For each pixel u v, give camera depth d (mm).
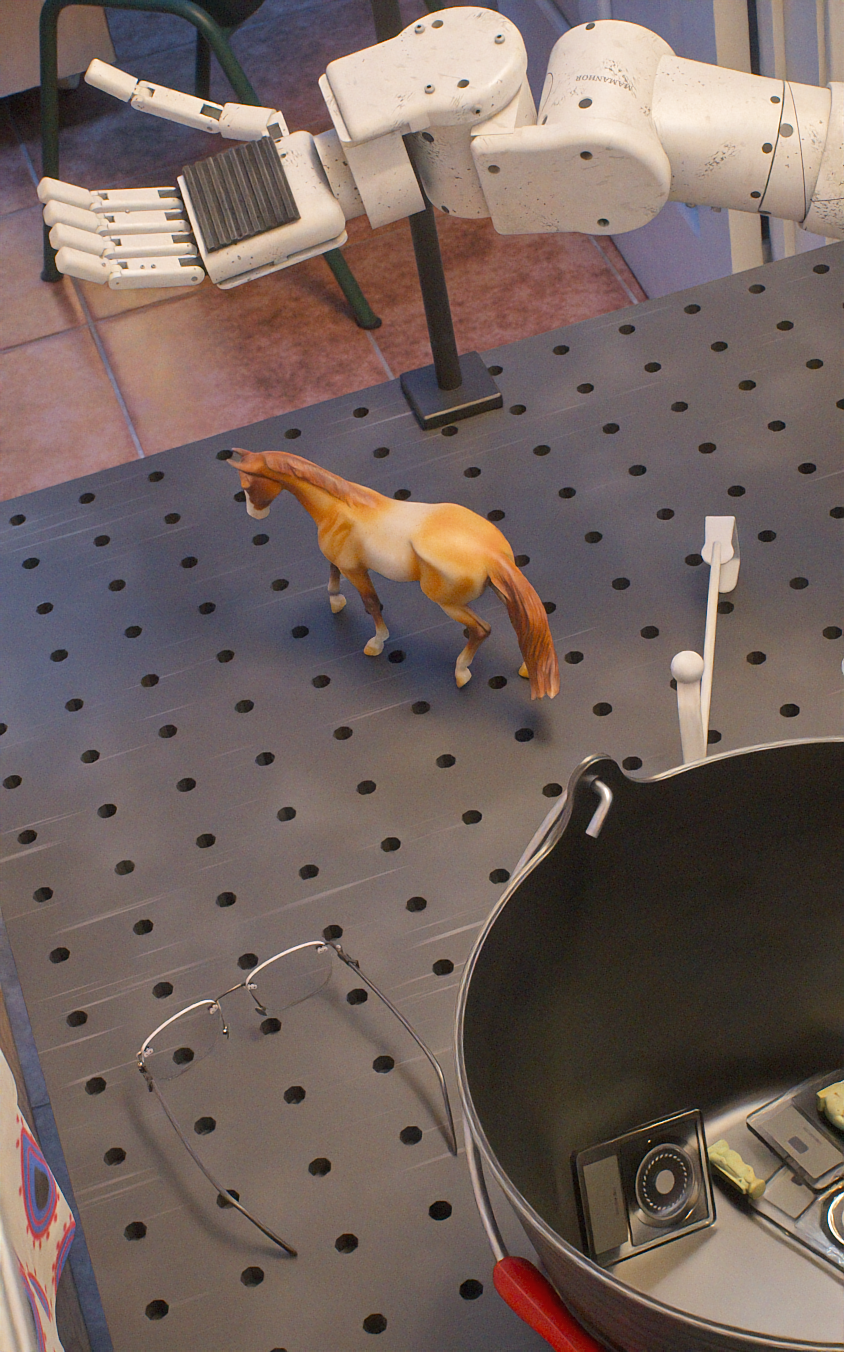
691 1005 1251
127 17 3828
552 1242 991
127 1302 1268
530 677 1503
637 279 3128
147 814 1520
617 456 1703
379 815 1491
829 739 1174
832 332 1768
